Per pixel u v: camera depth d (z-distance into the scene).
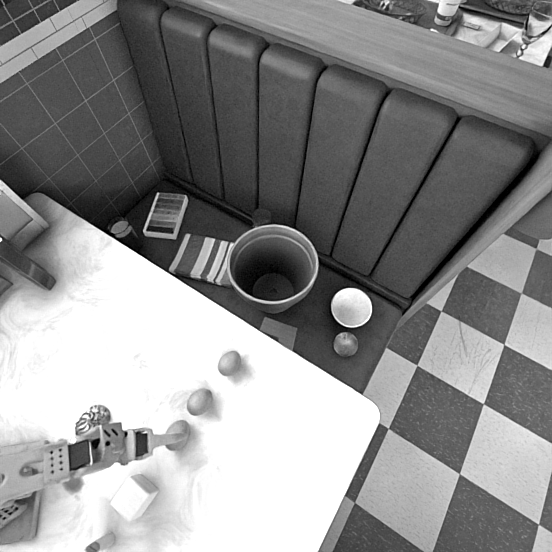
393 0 1.310
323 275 1.103
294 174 0.903
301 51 0.699
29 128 0.804
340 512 1.200
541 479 1.243
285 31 0.673
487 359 1.442
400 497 1.219
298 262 0.998
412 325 1.511
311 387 0.664
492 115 0.584
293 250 0.984
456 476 1.248
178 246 1.152
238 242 0.911
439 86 0.595
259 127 0.852
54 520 0.566
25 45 0.715
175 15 0.764
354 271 1.098
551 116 0.552
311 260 0.928
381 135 0.680
